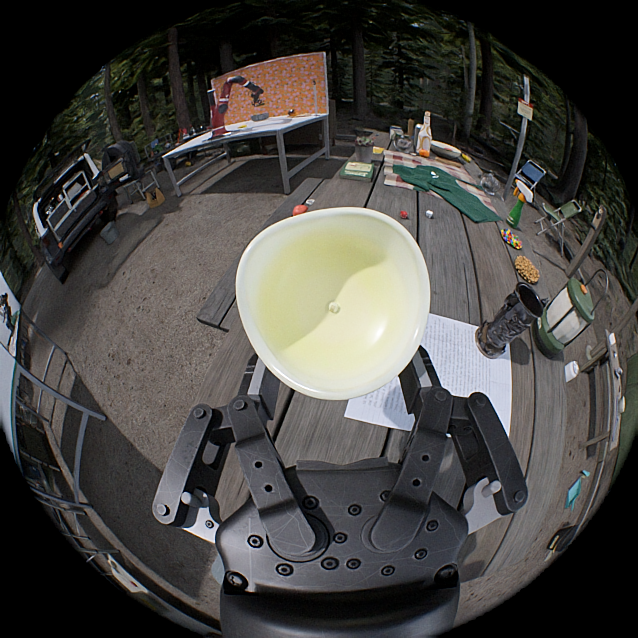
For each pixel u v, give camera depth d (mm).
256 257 88
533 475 189
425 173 712
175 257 1693
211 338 1243
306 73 1517
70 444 720
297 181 2269
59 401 913
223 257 1615
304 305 113
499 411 275
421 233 509
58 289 1926
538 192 2880
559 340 265
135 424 942
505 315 268
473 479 60
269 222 1077
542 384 281
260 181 2369
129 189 3944
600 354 615
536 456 209
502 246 494
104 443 828
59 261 1474
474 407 73
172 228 1995
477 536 158
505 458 50
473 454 71
